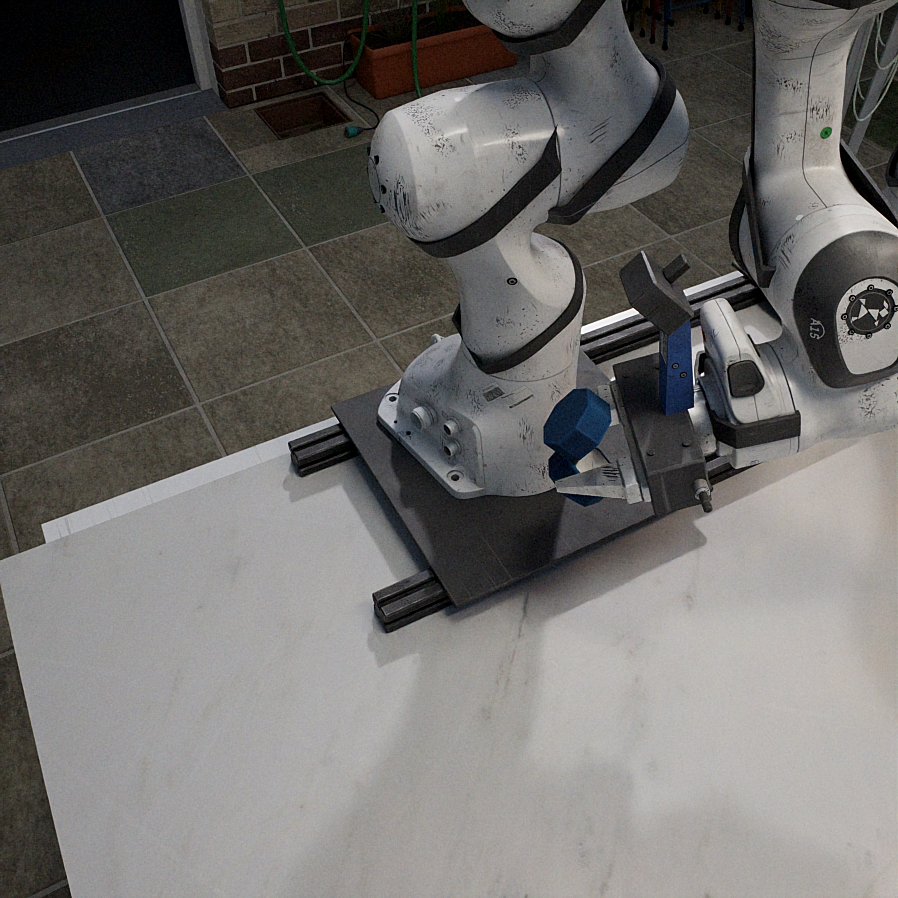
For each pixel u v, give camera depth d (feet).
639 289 1.911
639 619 2.722
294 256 8.230
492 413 2.714
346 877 2.217
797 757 2.414
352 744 2.459
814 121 2.040
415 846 2.269
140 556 2.905
